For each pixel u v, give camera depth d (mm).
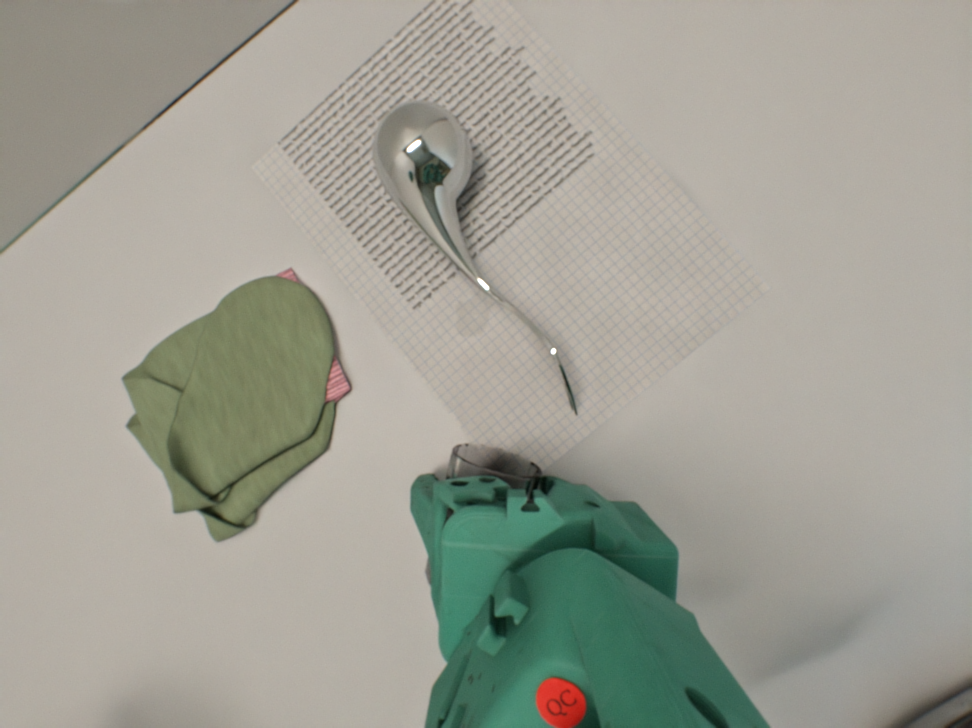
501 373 217
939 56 197
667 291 209
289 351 220
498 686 73
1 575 248
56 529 244
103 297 243
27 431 247
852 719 197
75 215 245
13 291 249
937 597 194
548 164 216
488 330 218
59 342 245
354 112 227
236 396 223
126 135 239
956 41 196
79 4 180
